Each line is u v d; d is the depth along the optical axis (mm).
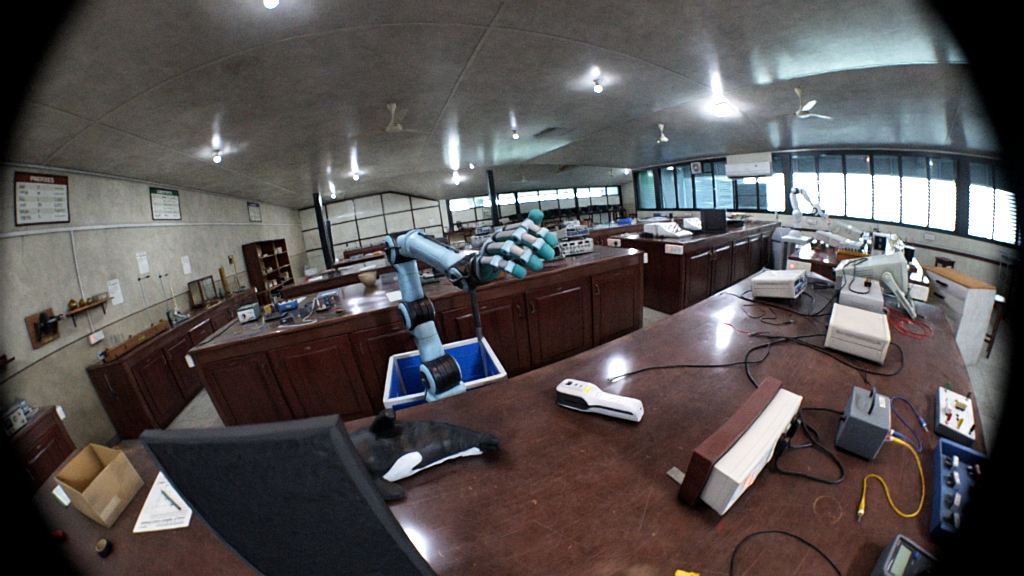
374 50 1832
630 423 587
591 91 3396
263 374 1555
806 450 330
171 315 2280
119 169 1383
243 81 1505
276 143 3114
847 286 670
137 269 1937
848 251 1235
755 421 359
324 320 1687
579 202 14693
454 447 546
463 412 724
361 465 206
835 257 1446
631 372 776
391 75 2351
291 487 184
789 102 2439
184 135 1734
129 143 1183
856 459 236
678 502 359
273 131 2713
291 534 192
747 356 704
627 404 591
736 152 5000
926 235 1442
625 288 2561
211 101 1509
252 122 2260
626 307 2613
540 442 585
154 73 766
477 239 4853
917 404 204
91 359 999
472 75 2698
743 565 203
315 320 1709
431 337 1005
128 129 1021
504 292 2128
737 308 1040
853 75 1215
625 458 492
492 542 359
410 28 1651
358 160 5390
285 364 1615
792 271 1003
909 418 199
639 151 6617
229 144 2491
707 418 530
